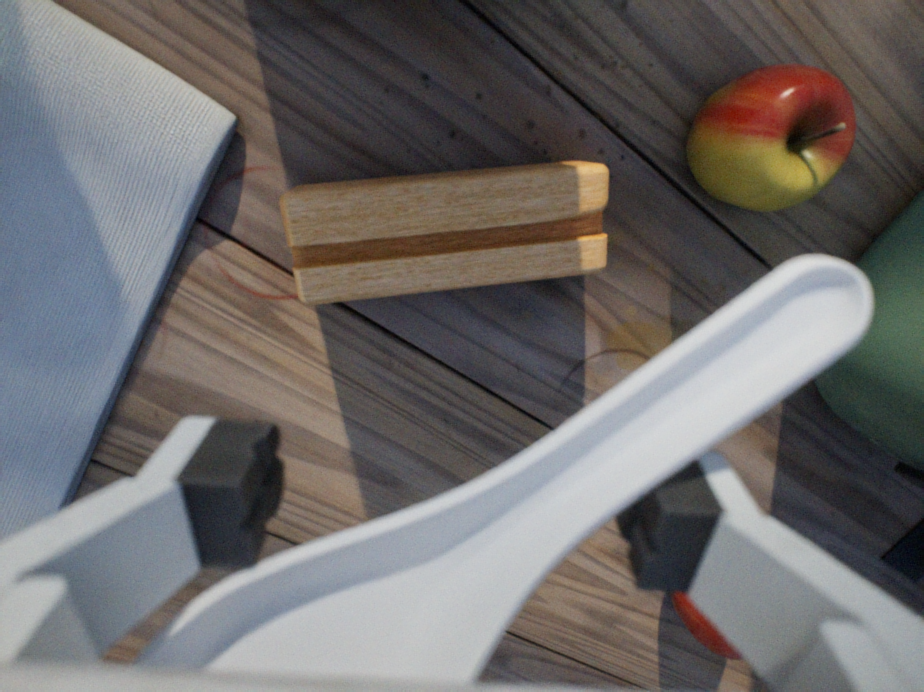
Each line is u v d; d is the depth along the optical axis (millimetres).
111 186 239
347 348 292
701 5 253
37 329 260
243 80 238
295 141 250
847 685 56
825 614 66
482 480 86
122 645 346
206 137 235
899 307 269
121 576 71
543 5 244
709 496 81
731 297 313
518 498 90
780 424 354
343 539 86
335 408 304
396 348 296
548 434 331
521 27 246
